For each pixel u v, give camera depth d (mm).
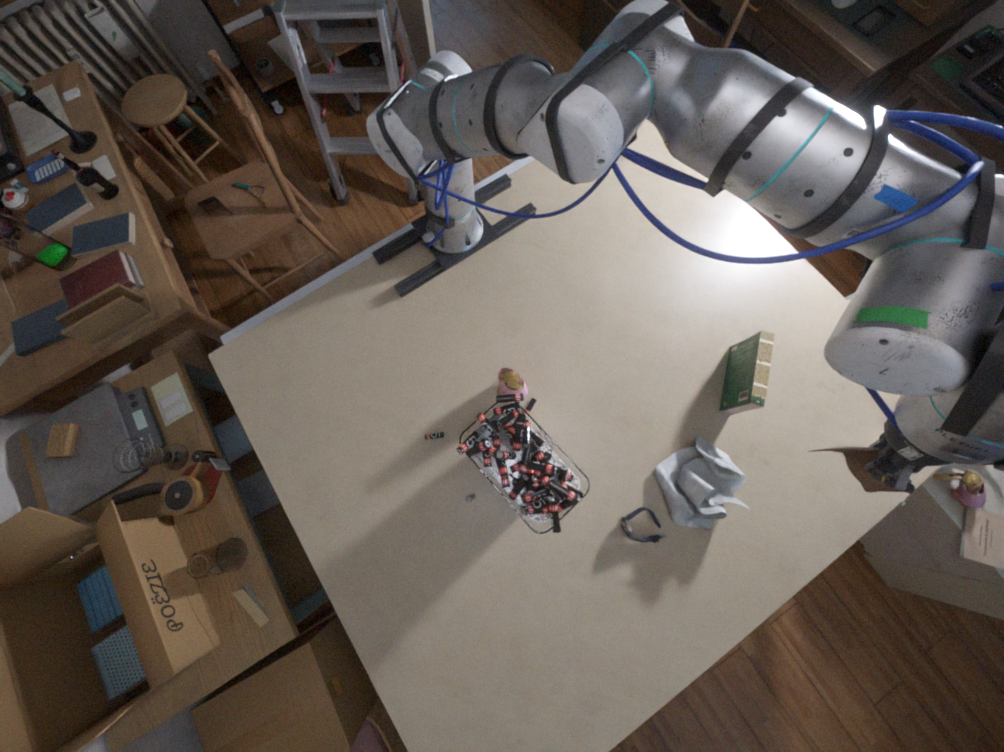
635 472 896
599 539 861
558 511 621
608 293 1015
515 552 860
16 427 1091
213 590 943
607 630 814
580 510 879
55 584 885
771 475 884
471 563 858
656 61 380
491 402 950
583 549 857
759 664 1451
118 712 678
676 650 800
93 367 1113
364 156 2134
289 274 1764
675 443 910
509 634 819
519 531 872
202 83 2223
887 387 363
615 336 984
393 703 793
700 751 1387
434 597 842
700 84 361
